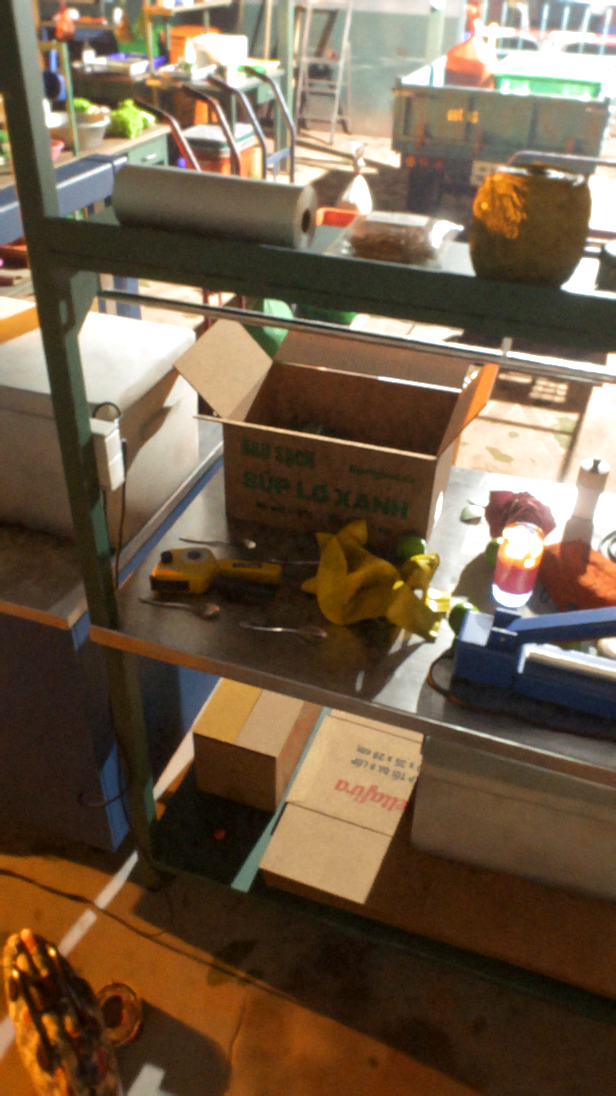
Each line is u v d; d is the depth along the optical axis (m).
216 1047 1.637
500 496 1.620
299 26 8.265
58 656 1.508
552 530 1.597
